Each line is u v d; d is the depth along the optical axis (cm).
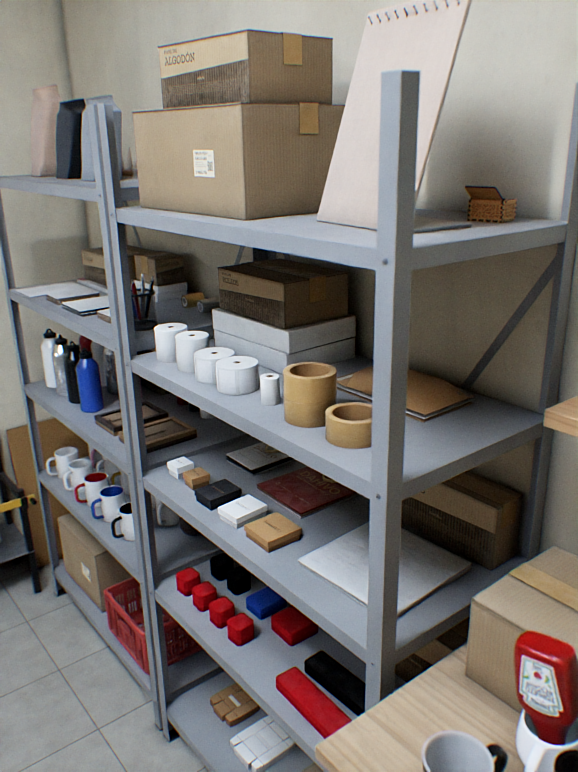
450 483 143.4
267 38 127.3
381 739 105.4
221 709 203.6
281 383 150.8
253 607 180.2
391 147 88.2
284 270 163.3
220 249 208.3
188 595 188.6
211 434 205.0
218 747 193.8
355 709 148.7
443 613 126.6
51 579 289.3
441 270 143.7
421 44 107.2
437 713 109.9
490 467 145.3
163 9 203.2
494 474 144.9
